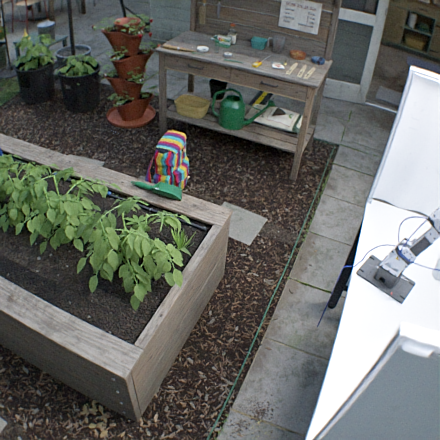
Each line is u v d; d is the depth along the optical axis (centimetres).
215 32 319.7
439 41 548.3
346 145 358.3
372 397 64.0
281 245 263.6
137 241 150.5
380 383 60.9
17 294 162.4
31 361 187.5
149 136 348.8
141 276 160.6
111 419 174.4
